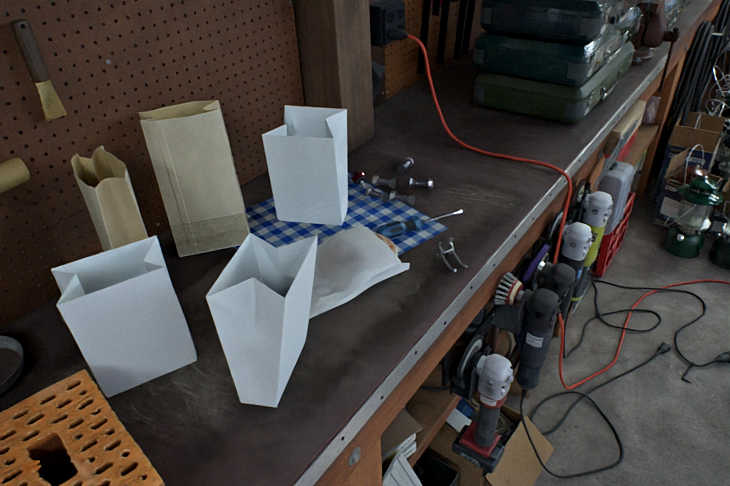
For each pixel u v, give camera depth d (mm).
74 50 992
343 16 1364
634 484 1723
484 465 1410
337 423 836
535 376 1440
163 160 1075
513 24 1552
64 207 1066
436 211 1291
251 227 1269
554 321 1312
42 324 1043
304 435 821
